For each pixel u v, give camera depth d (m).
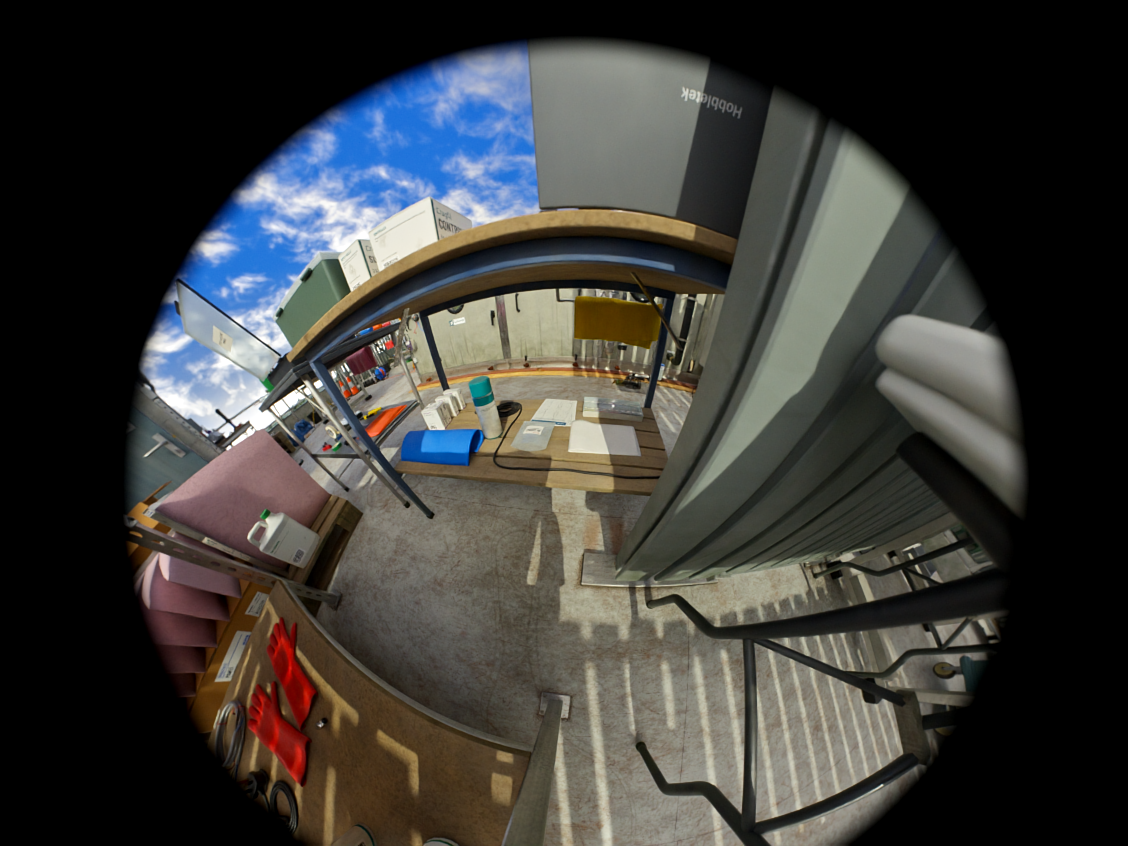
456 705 0.306
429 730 0.126
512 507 0.789
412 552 0.630
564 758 0.230
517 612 0.539
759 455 0.129
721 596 0.541
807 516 0.193
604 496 0.828
